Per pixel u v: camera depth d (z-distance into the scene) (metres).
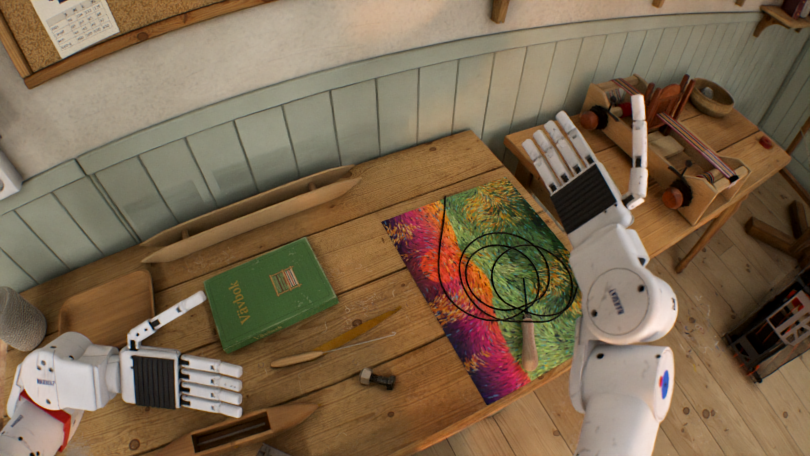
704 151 0.809
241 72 0.640
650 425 0.322
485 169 0.894
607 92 1.135
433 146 0.942
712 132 1.045
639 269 0.349
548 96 1.032
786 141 1.959
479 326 0.664
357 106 0.805
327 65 0.706
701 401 1.220
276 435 0.549
